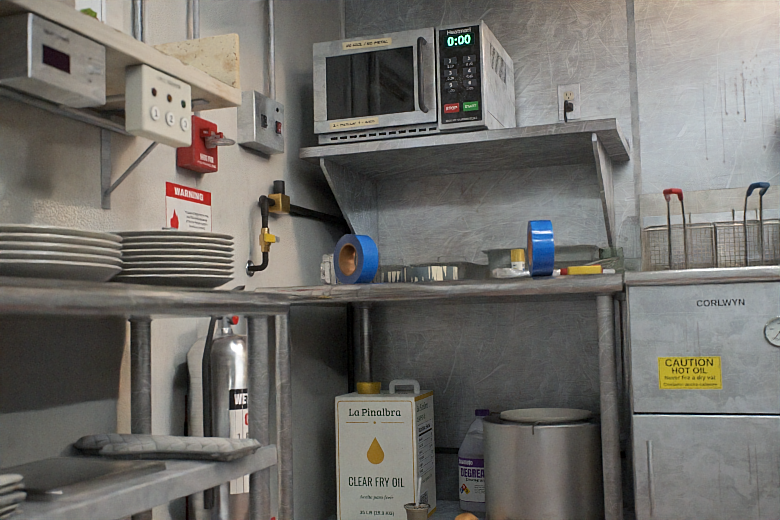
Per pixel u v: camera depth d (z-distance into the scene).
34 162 1.629
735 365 1.902
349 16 3.090
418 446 2.479
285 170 2.629
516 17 2.894
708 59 2.691
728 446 1.883
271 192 2.536
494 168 2.842
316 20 2.900
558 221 2.813
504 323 2.851
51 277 1.247
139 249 1.515
